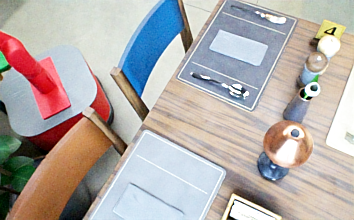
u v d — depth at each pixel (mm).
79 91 1515
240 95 894
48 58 1616
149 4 2132
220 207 772
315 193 762
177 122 888
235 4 1056
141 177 822
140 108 1013
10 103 1527
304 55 942
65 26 2125
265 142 647
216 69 948
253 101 886
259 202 767
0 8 2276
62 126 1484
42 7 2233
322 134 827
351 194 752
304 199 759
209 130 867
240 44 972
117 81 882
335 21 1899
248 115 874
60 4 2227
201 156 836
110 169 1632
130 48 898
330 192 760
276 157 625
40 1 2263
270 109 875
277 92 896
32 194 744
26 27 2161
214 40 990
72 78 1554
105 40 2031
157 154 846
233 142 843
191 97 920
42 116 1462
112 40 2024
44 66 1595
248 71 932
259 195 775
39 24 2161
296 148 597
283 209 754
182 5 1043
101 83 1882
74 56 1616
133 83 932
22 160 1070
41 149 1701
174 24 1051
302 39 969
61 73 1576
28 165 1063
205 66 957
